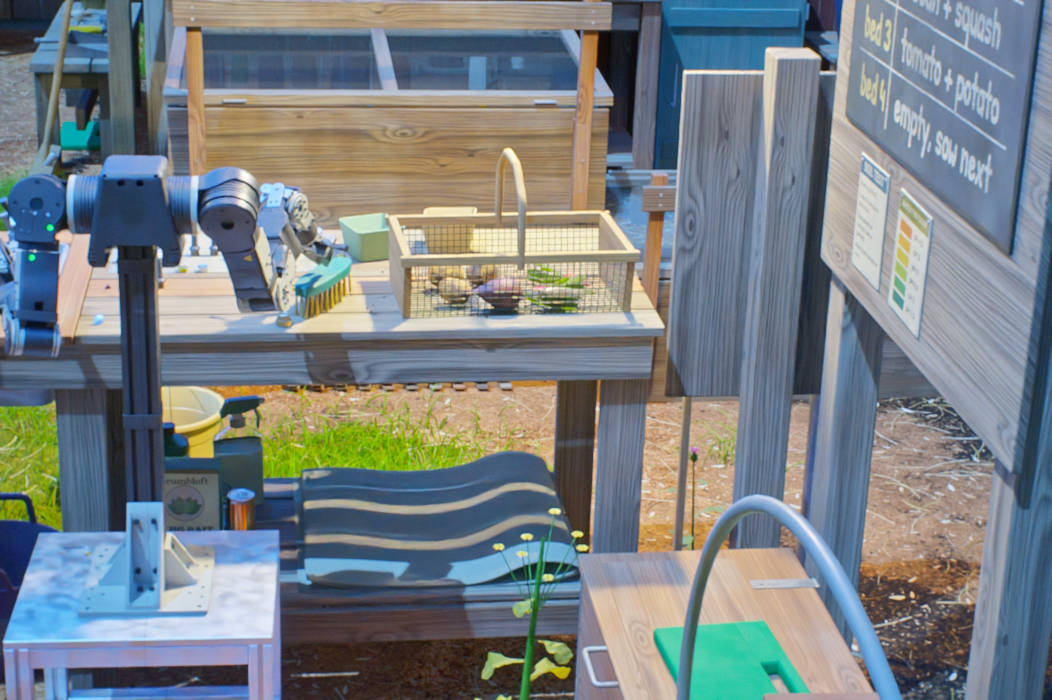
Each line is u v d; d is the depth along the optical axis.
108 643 3.152
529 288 3.749
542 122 5.144
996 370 2.726
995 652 2.801
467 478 4.178
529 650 2.332
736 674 3.173
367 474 4.191
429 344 3.522
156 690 3.631
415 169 5.141
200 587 3.311
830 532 3.692
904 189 3.117
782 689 3.183
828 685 3.203
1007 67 2.655
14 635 3.151
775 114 3.595
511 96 5.107
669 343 3.826
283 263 3.288
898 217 3.139
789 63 3.565
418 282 3.524
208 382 3.489
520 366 3.561
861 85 3.319
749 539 3.901
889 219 3.196
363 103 5.060
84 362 3.444
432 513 4.037
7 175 7.486
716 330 3.830
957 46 2.849
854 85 3.359
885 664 1.745
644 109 7.001
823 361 3.885
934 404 5.533
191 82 4.893
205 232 3.102
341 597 3.704
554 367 3.571
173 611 3.229
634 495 3.707
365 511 4.006
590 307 3.617
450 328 3.516
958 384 2.880
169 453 3.990
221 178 3.096
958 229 2.872
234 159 5.065
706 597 3.482
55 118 7.535
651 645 3.308
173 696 3.613
